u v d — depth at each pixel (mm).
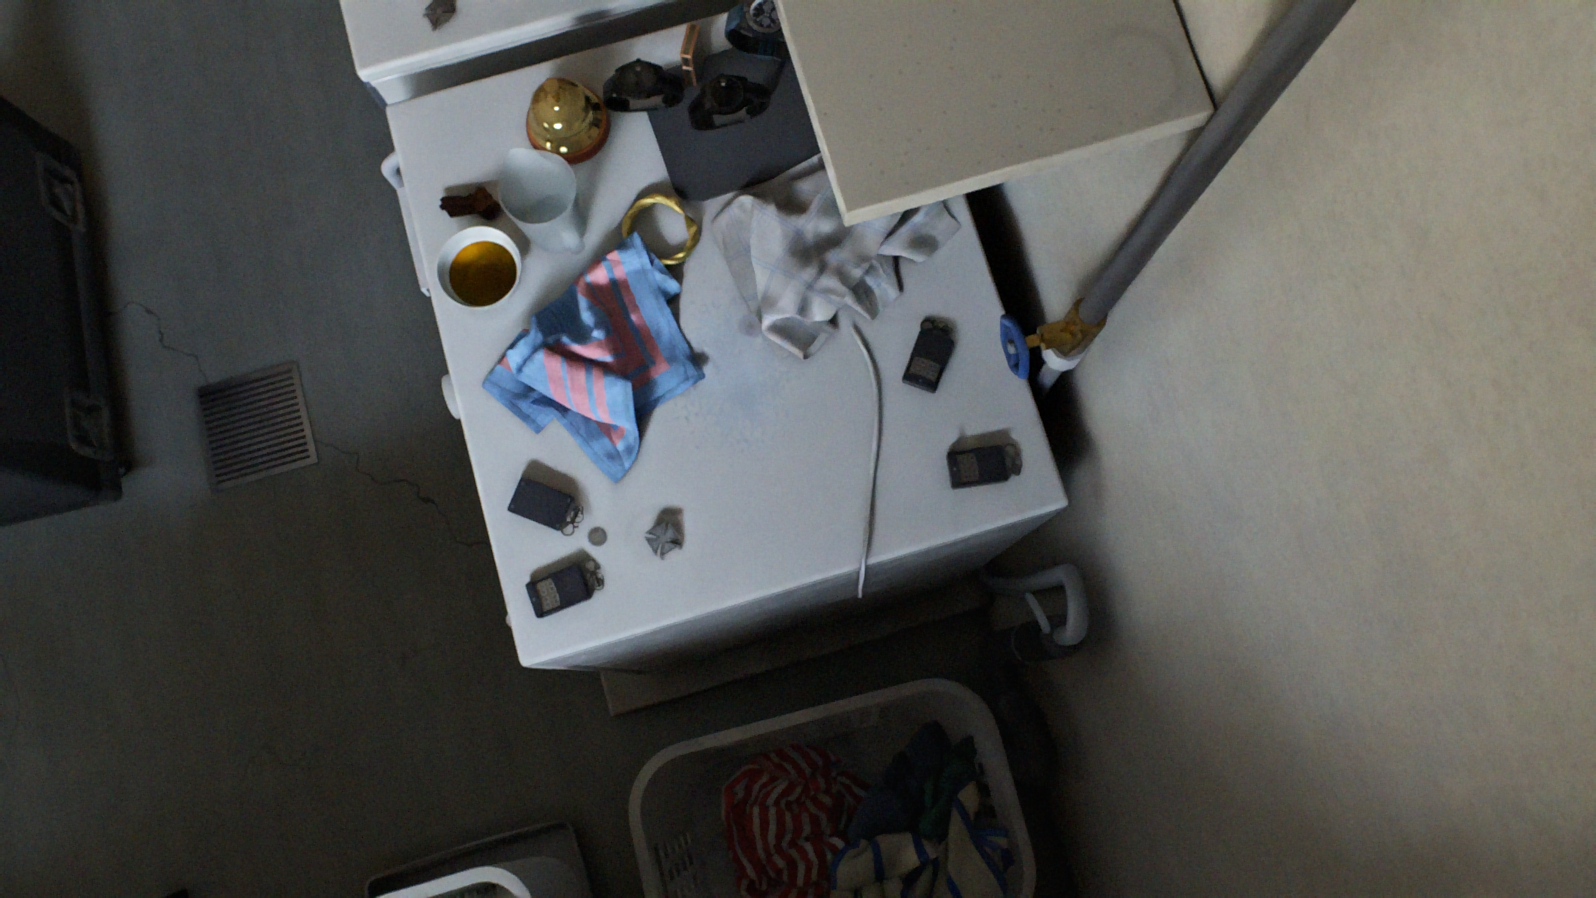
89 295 2005
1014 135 693
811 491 1091
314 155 2177
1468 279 516
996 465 1081
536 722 1986
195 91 2202
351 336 2112
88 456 1894
